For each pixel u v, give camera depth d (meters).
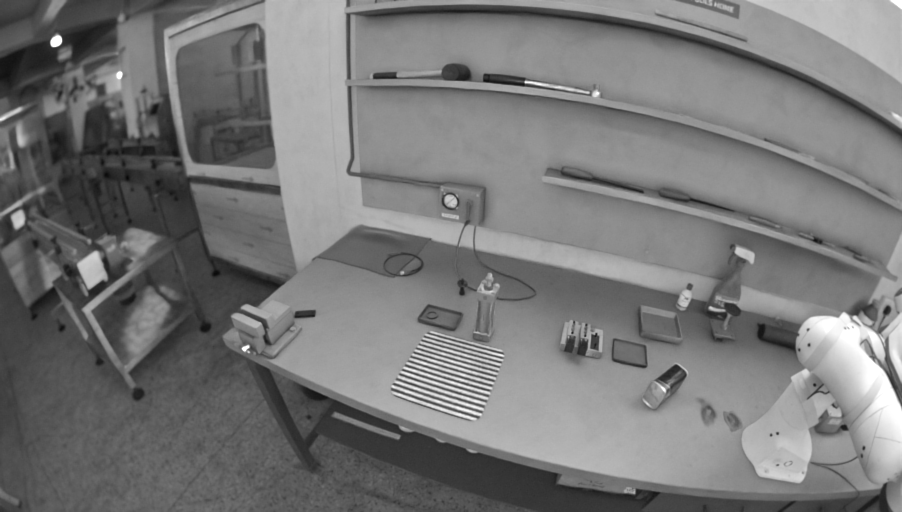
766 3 0.600
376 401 0.766
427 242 1.386
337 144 1.344
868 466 0.244
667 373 0.754
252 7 1.291
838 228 0.772
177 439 1.322
